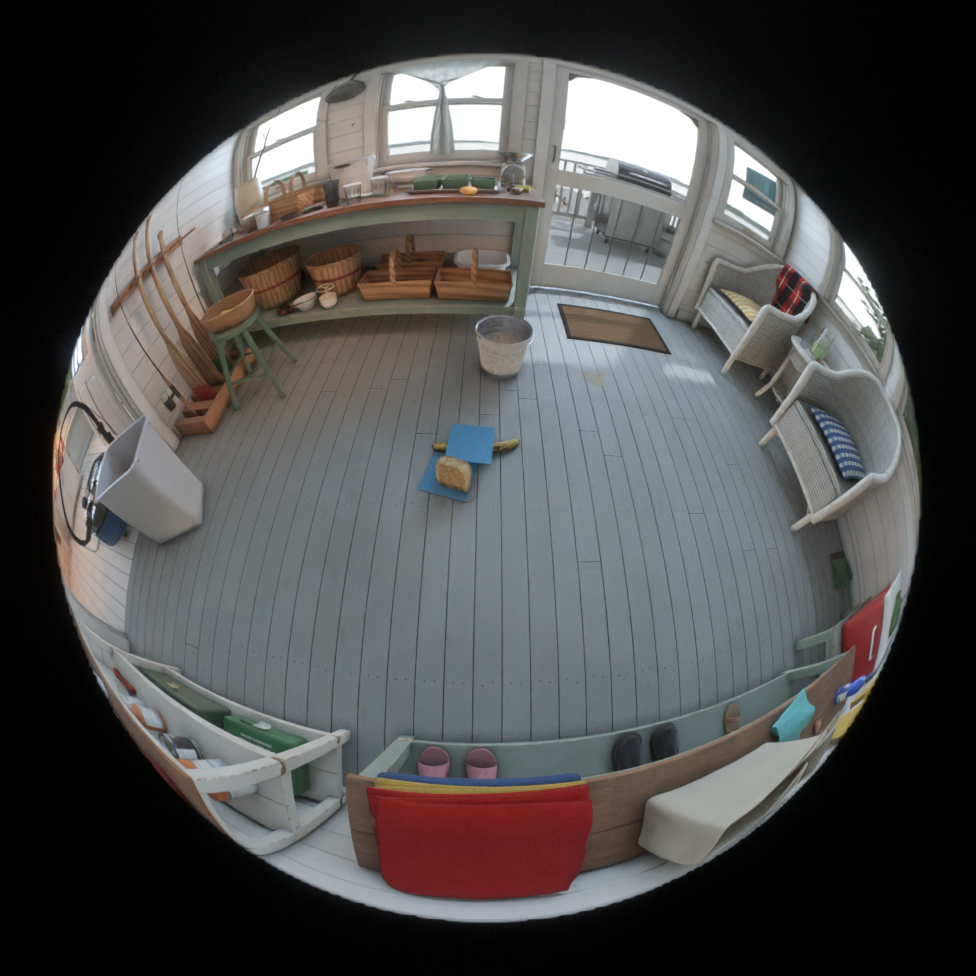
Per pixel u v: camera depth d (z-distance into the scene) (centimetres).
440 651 93.6
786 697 72.2
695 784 34.9
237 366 144.6
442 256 170.7
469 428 132.8
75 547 77.3
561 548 112.8
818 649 86.1
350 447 130.6
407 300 153.5
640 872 18.6
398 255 144.7
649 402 153.8
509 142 108.5
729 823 13.0
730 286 165.7
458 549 111.0
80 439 107.0
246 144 56.3
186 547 101.7
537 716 84.2
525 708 85.5
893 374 42.6
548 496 123.1
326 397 145.1
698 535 117.0
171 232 62.5
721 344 198.0
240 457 125.8
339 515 114.8
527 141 108.0
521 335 149.7
